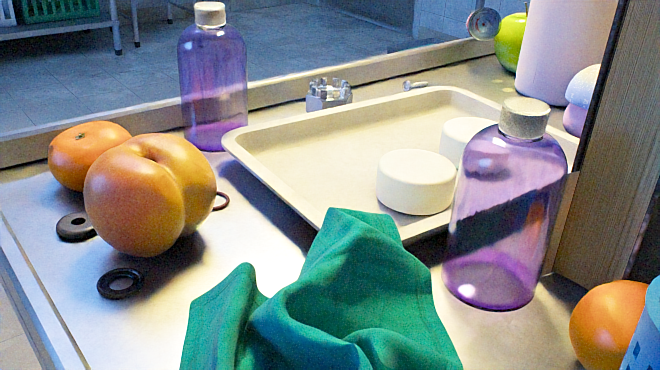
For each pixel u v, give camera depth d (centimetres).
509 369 34.0
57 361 29.3
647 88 33.6
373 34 405.7
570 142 56.3
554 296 39.9
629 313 31.4
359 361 27.0
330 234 39.0
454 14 367.5
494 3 342.7
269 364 32.2
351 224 38.1
